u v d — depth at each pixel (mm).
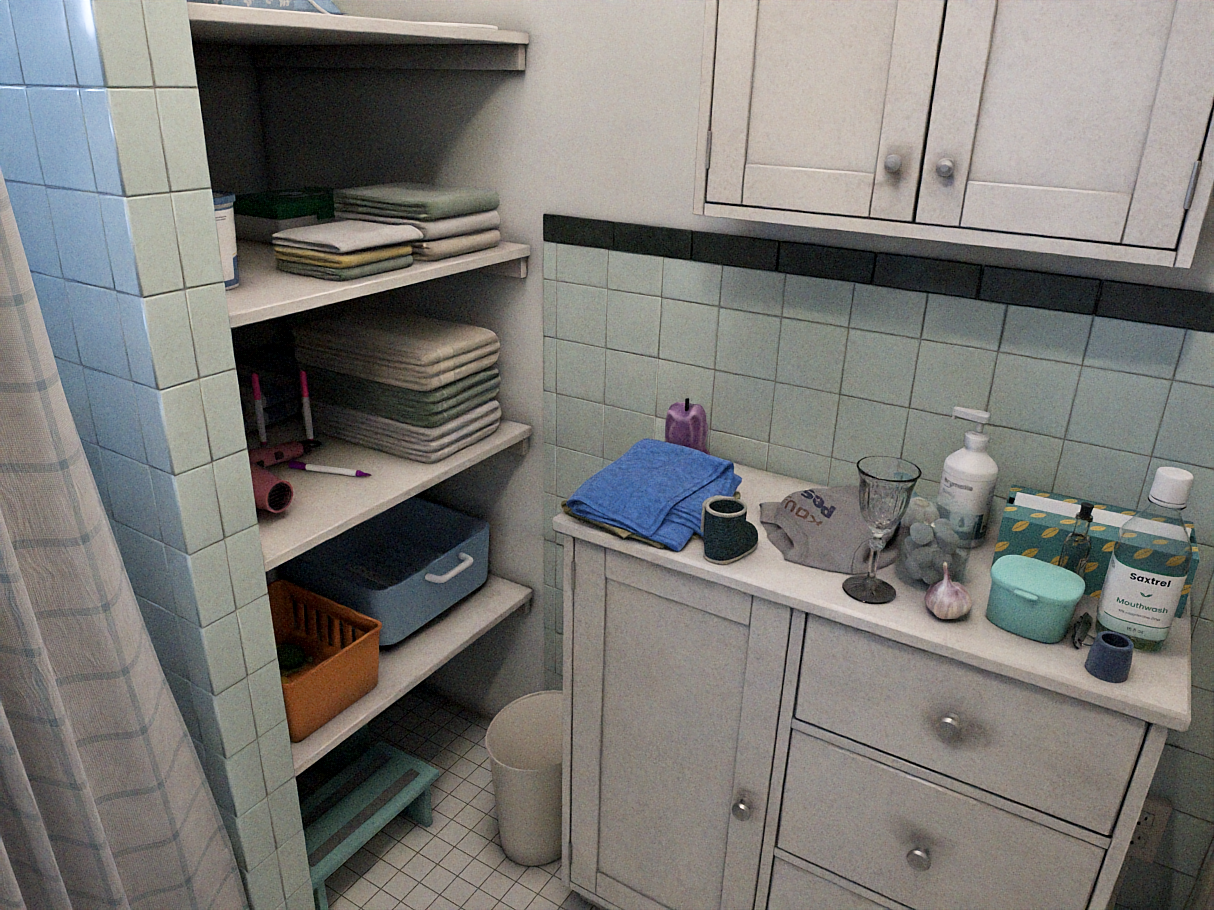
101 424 1120
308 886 1441
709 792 1349
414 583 1675
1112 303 1160
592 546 1308
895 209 1114
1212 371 1126
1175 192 953
